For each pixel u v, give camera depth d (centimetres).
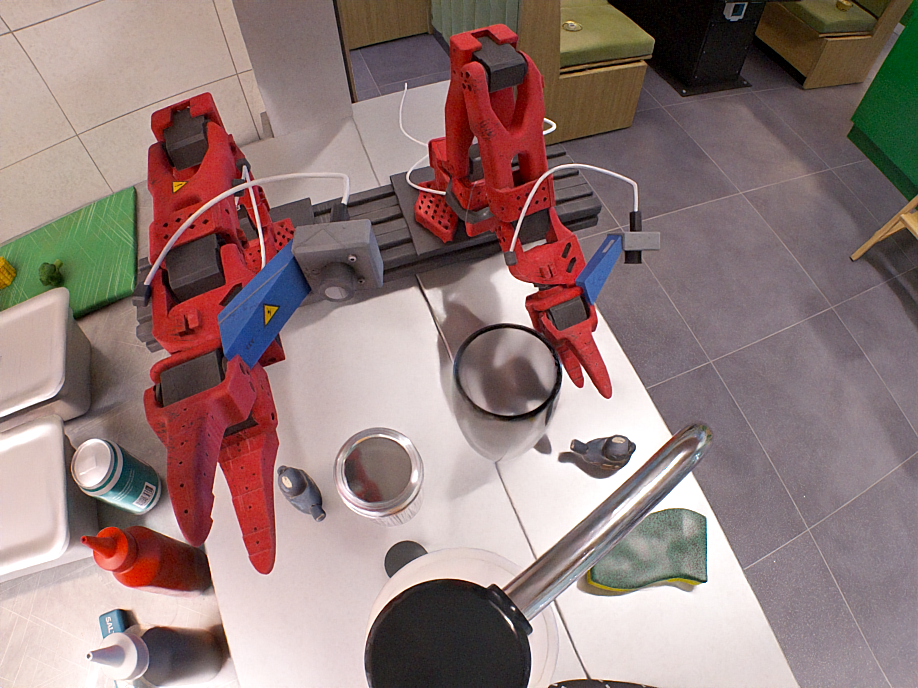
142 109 76.4
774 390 158.0
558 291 47.1
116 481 49.3
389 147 75.2
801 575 128.5
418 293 62.0
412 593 10.1
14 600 50.4
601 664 42.0
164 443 20.7
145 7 63.1
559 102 196.1
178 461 17.8
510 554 47.2
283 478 45.9
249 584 45.5
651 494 11.8
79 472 48.3
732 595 44.4
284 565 46.6
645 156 212.6
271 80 69.0
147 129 79.8
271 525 22.7
